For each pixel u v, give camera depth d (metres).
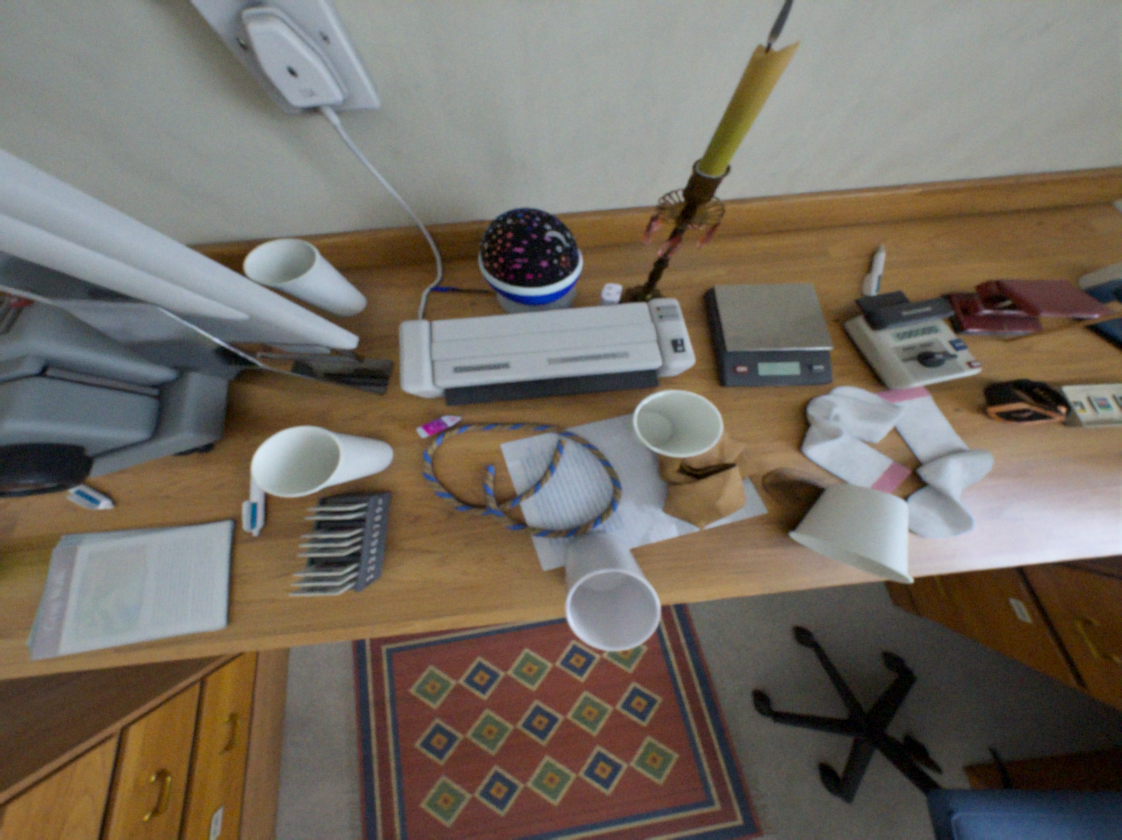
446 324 0.325
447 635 0.928
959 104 0.292
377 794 0.823
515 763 0.839
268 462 0.264
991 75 0.269
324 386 0.313
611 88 0.250
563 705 0.876
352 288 0.379
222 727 0.728
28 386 0.226
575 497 0.333
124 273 0.155
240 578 0.314
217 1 0.172
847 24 0.225
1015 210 0.443
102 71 0.210
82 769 0.529
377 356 0.386
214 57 0.208
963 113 0.302
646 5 0.204
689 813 0.807
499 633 0.928
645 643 0.918
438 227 0.370
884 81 0.266
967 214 0.441
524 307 0.372
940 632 0.923
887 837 0.793
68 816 0.508
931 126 0.312
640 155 0.312
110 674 0.740
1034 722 0.858
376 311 0.405
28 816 0.475
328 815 0.815
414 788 0.826
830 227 0.439
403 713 0.874
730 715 0.869
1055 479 0.335
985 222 0.439
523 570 0.313
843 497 0.291
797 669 0.899
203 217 0.333
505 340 0.319
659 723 0.862
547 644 0.919
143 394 0.294
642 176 0.337
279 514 0.331
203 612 0.301
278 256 0.336
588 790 0.822
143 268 0.156
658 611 0.221
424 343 0.319
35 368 0.232
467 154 0.293
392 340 0.392
